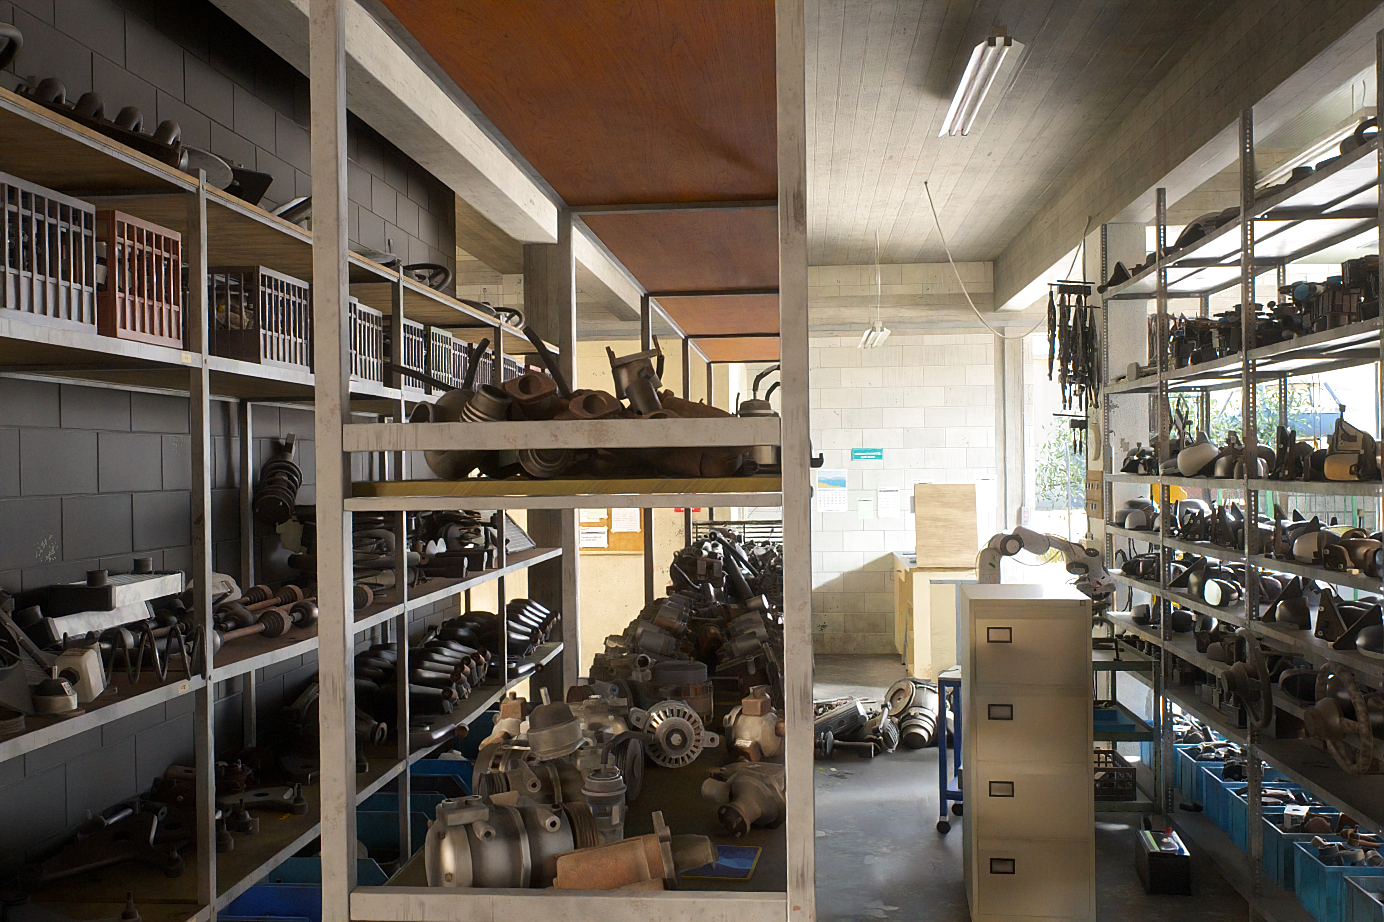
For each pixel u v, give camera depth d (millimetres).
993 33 5441
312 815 4108
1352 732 3936
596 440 1567
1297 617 4699
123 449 4158
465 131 5867
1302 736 5118
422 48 1966
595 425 1567
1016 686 5012
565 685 3193
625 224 3443
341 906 1595
